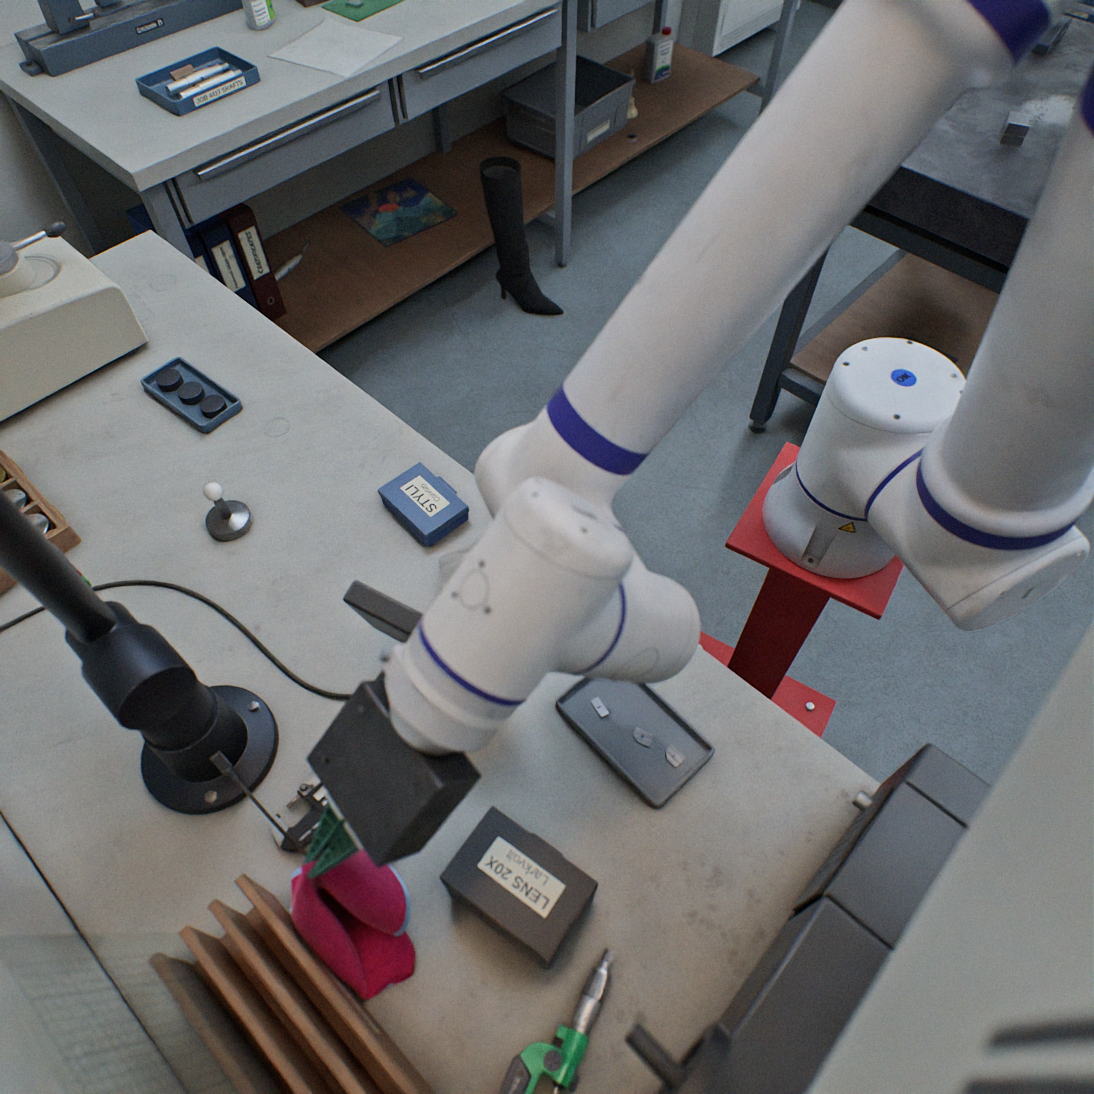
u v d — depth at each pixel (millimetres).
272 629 990
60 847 838
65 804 864
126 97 1657
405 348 2542
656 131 2946
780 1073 604
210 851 837
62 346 1175
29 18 1800
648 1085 722
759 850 842
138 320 1326
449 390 2433
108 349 1231
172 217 1631
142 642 720
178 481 1127
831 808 868
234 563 1047
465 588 540
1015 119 1566
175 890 815
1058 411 616
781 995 633
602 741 905
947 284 2336
